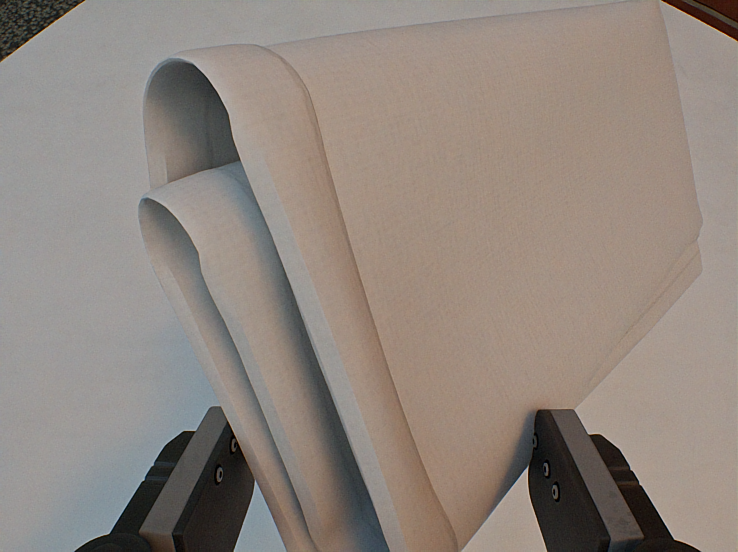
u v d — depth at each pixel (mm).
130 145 386
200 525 79
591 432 306
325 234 71
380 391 77
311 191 69
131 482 284
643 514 80
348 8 460
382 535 106
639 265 154
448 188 94
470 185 100
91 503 278
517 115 110
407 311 88
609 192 154
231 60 66
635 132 175
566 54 127
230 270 75
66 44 434
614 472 90
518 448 103
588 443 92
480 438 97
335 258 72
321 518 94
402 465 79
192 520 76
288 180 67
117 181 371
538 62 116
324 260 70
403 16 458
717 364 326
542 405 111
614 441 304
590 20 145
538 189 122
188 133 87
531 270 118
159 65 70
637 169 172
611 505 77
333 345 72
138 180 372
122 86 412
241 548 273
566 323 122
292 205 67
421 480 84
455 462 92
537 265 120
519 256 116
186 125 86
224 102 63
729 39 471
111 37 438
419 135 87
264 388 82
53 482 282
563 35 129
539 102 117
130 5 458
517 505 287
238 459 101
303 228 68
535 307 116
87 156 380
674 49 458
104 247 348
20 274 337
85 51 430
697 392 318
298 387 85
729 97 434
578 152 139
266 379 82
